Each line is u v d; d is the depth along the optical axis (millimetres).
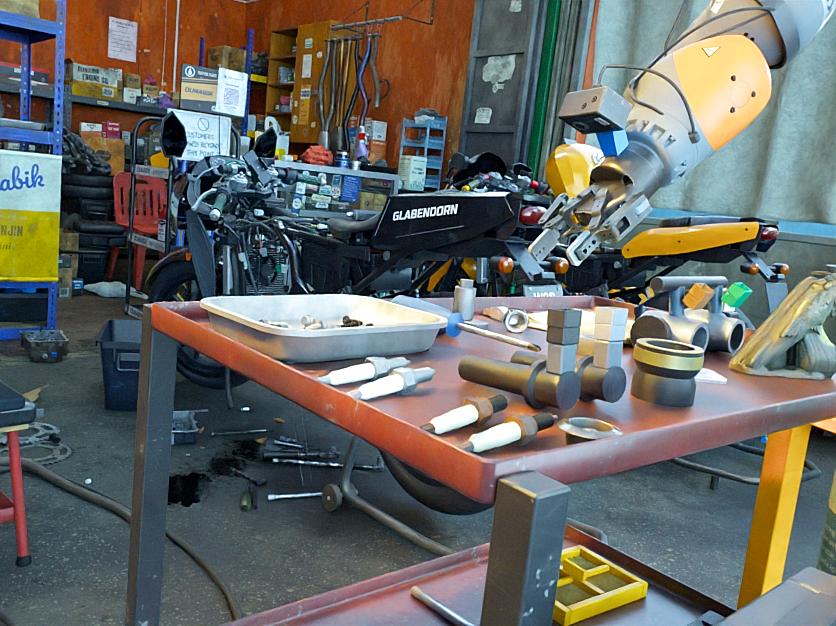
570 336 492
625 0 4500
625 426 493
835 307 704
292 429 2856
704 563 2129
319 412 451
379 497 2326
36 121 6512
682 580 2017
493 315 862
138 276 5501
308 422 2955
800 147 3733
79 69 6516
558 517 342
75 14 6831
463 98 5435
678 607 915
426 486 2156
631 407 541
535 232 1992
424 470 380
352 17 6425
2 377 3123
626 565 997
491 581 352
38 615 1573
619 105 871
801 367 710
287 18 7205
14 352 3512
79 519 1995
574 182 3240
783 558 1149
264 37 7536
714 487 2703
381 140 6032
